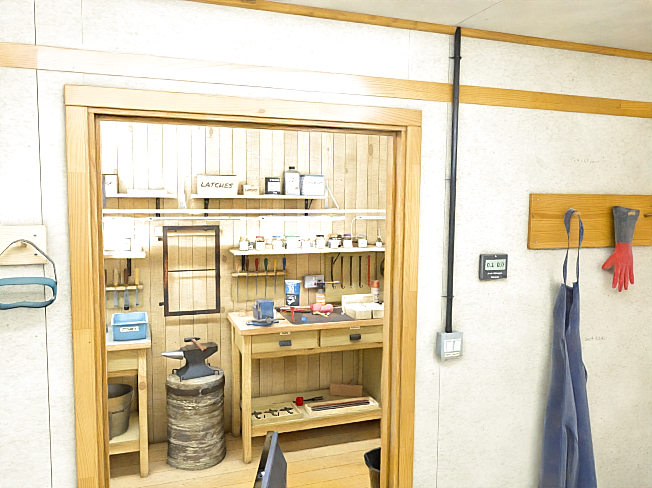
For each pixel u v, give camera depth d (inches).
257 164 148.96
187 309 145.86
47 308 55.64
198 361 135.99
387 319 71.46
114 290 138.55
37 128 53.91
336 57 63.96
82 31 54.56
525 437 78.91
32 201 54.32
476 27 68.51
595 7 60.86
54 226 55.20
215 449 134.71
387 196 71.78
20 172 53.73
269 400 152.14
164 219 129.23
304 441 148.10
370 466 114.28
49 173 54.62
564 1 59.09
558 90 75.50
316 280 156.25
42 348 55.81
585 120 77.60
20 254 53.74
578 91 76.72
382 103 66.50
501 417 77.07
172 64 57.61
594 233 79.11
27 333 55.21
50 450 57.05
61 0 53.65
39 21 53.16
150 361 143.71
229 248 148.33
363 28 64.80
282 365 156.61
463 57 69.84
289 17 61.62
